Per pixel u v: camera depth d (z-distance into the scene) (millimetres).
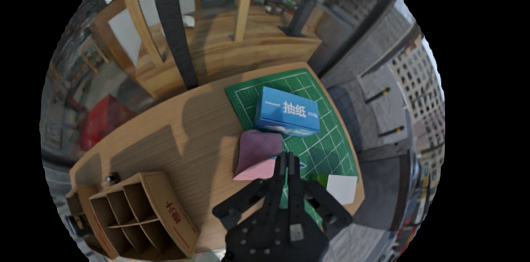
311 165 251
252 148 226
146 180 129
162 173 187
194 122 245
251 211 209
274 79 305
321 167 253
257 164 167
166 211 132
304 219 63
